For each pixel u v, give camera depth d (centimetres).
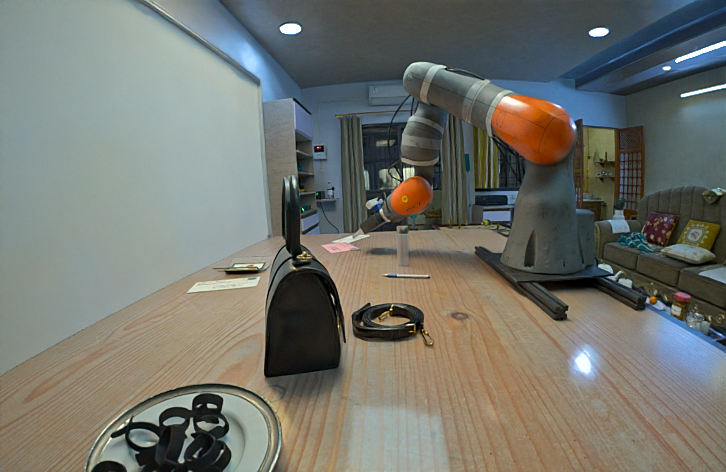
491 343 46.4
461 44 302.6
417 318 54.4
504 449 25.4
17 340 36.9
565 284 68.6
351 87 436.1
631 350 36.9
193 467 21.1
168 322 59.8
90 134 56.4
